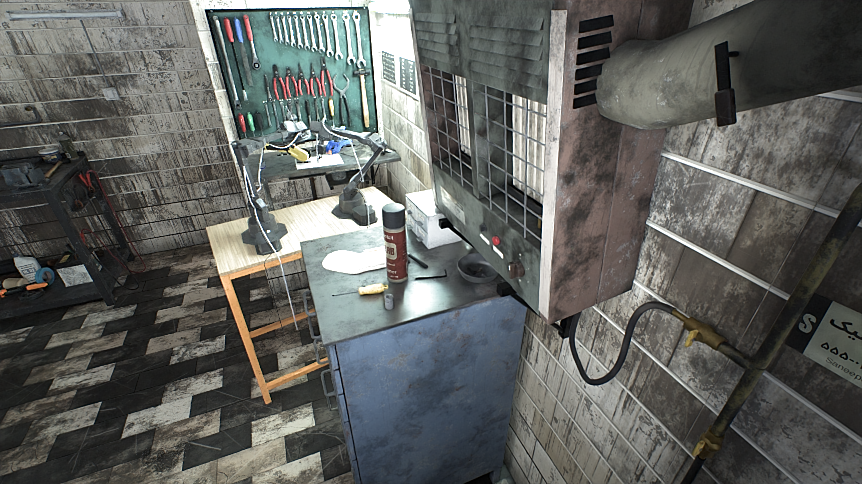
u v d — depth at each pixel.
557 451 1.327
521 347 1.415
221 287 2.945
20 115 2.628
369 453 1.263
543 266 0.760
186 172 3.165
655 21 0.561
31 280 2.782
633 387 0.935
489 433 1.487
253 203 1.785
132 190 3.084
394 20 1.956
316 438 1.909
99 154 2.893
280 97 2.240
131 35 2.642
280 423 1.980
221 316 2.670
